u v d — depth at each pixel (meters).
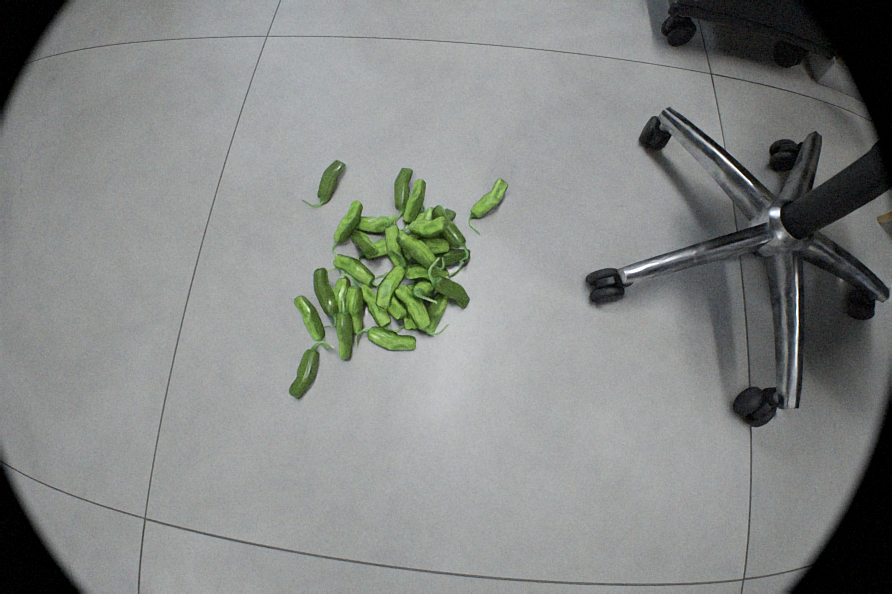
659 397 0.581
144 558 0.529
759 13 0.608
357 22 0.779
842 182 0.398
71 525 0.538
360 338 0.612
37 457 0.566
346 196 0.676
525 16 0.777
